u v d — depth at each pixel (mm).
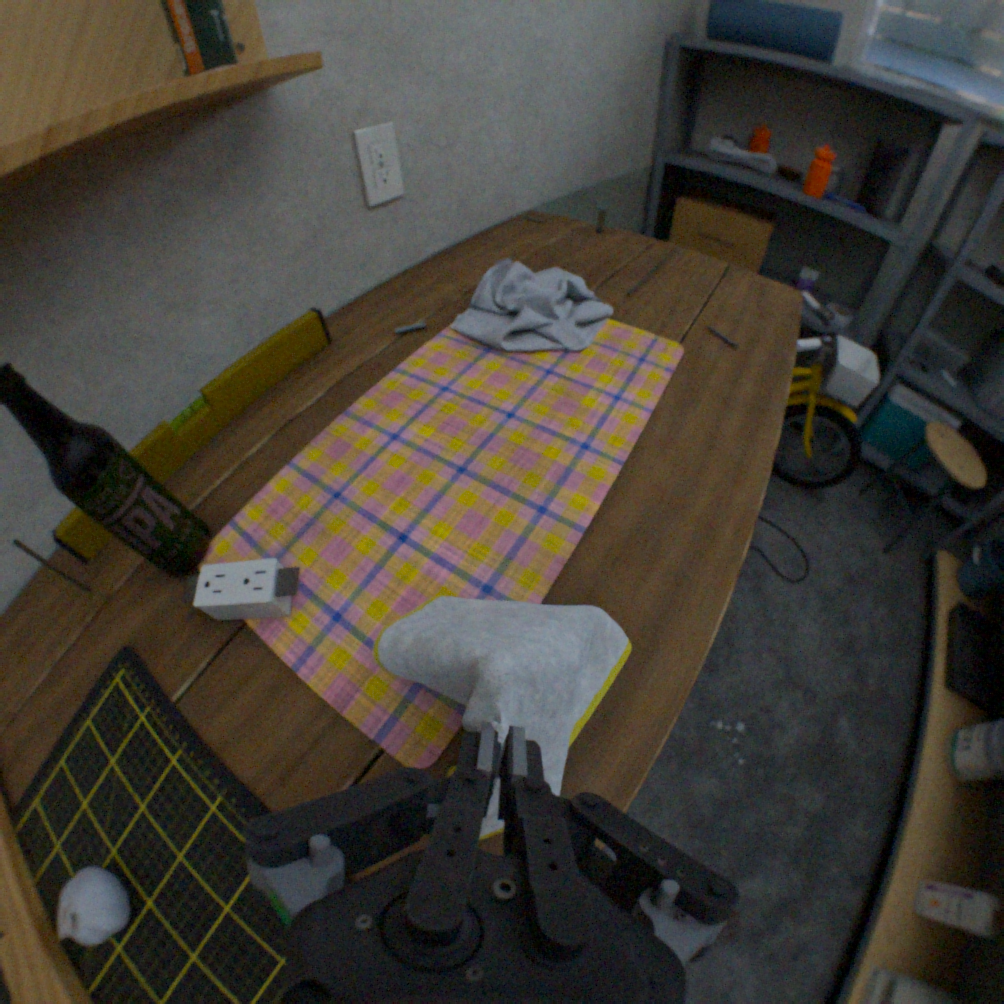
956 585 997
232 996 117
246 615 270
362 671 256
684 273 590
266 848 65
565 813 106
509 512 328
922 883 498
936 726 746
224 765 212
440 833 80
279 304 467
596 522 322
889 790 744
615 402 400
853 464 1167
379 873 69
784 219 1283
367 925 52
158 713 227
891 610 1081
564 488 340
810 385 1113
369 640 269
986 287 693
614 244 659
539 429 380
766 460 354
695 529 314
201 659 258
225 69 186
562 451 363
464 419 391
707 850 760
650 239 682
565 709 197
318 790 210
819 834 723
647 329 483
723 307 525
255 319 449
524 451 365
